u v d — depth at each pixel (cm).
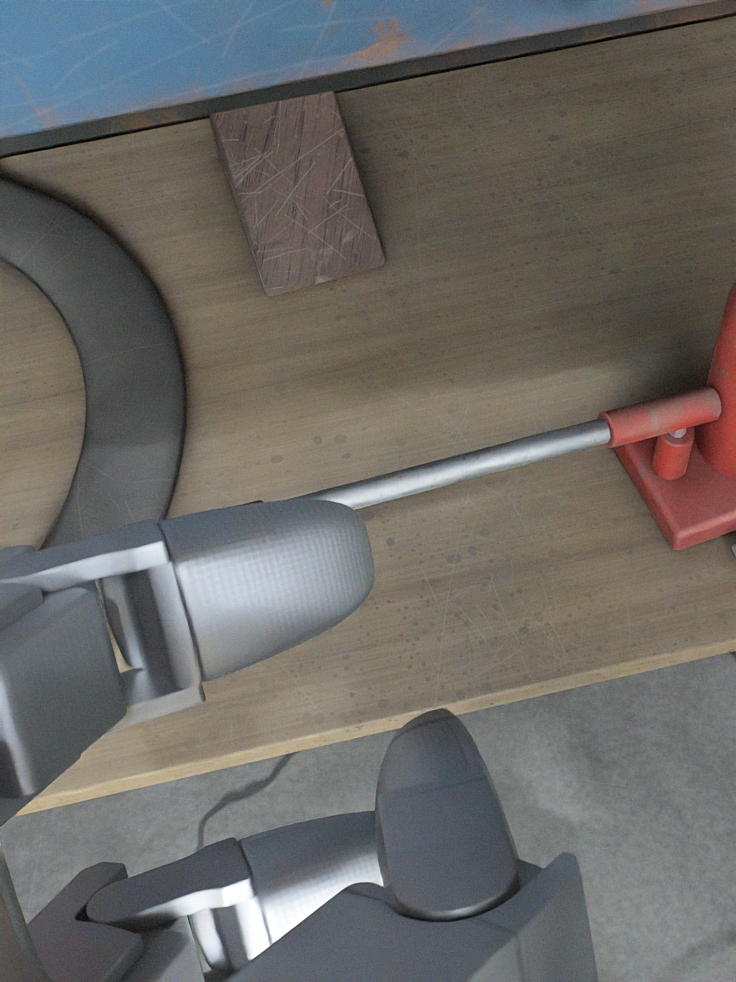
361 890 14.2
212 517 18.8
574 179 93.0
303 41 29.3
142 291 87.5
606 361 83.5
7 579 17.3
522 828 88.6
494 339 85.1
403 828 14.6
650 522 76.5
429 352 84.8
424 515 77.7
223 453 81.3
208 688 72.2
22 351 87.1
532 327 85.5
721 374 69.6
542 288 87.3
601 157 94.1
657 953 83.5
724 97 96.9
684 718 92.4
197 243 91.8
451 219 91.5
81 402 84.3
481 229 90.8
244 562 18.1
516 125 96.6
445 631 73.3
